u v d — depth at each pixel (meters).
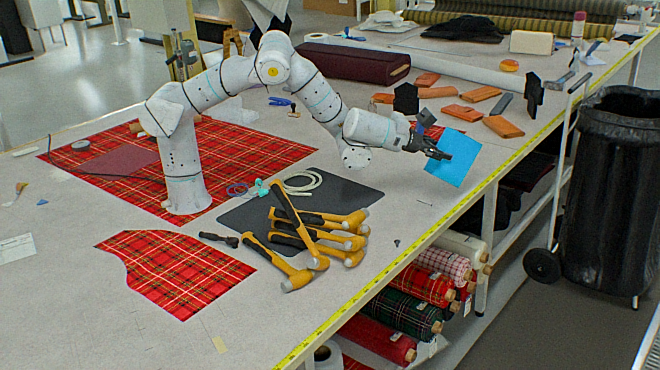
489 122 2.473
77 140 2.560
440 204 1.932
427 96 2.824
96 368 1.344
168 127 1.736
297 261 1.682
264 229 1.839
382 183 2.081
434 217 1.861
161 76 6.389
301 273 1.564
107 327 1.468
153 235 1.839
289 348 1.373
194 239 1.808
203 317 1.485
